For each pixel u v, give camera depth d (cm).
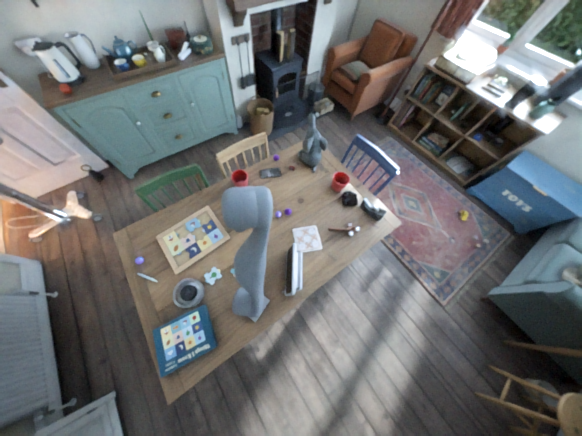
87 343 146.5
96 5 141.1
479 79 185.0
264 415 132.1
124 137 177.6
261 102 234.5
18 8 125.1
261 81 241.3
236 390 137.4
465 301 169.3
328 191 125.4
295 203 120.6
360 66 232.8
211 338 84.1
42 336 132.4
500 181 193.2
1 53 134.0
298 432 129.0
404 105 234.3
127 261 101.4
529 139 171.4
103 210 195.6
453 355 151.3
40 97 159.6
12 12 125.0
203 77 177.5
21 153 167.5
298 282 85.4
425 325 159.9
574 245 151.7
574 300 114.5
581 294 113.8
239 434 127.7
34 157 174.6
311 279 100.7
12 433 106.2
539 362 151.3
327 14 208.8
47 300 158.3
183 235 108.2
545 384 140.4
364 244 110.2
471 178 211.4
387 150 245.6
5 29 128.1
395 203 210.9
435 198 215.7
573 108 161.8
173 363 79.8
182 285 96.8
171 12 165.3
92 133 161.3
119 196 203.4
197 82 177.6
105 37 155.0
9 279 144.1
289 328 155.5
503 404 125.5
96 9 142.5
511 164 183.7
